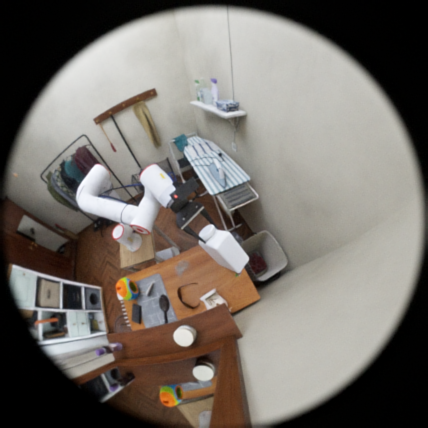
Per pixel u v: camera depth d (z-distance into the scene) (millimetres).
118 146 1475
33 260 801
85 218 2019
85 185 419
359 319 82
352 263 246
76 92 566
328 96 235
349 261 275
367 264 172
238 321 470
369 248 214
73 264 1668
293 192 735
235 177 1103
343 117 237
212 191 1051
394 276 74
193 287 700
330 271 343
